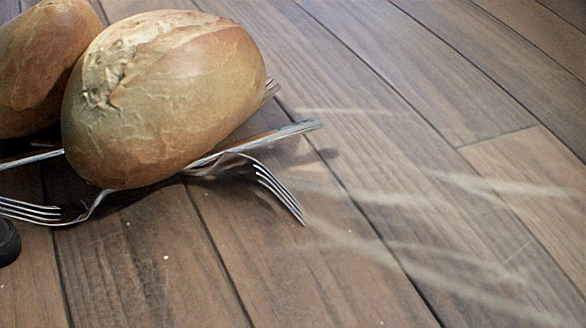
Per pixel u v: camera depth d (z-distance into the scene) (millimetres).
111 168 314
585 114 381
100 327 302
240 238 333
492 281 292
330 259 315
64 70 343
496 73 424
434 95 408
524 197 329
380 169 359
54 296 319
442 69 431
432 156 362
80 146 313
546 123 376
